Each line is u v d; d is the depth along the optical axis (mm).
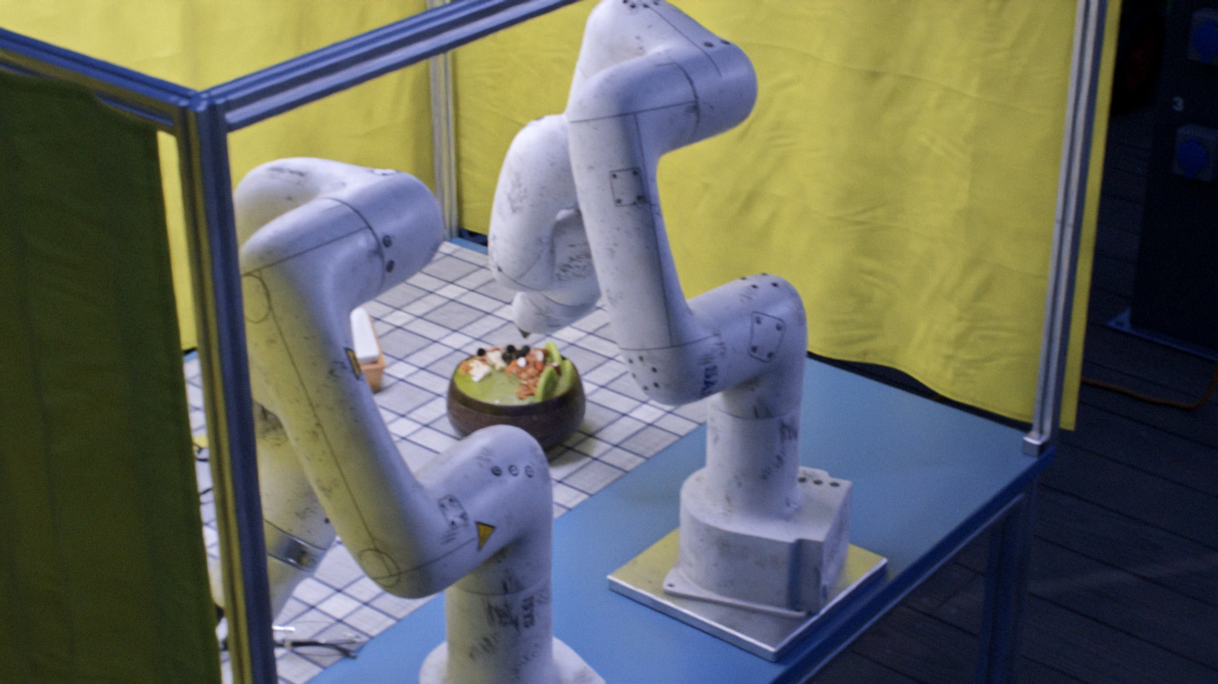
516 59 2336
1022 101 1935
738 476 1721
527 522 1442
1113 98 4948
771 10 2090
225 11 2140
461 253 2434
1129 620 3079
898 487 1955
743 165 2177
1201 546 3263
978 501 1933
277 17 2181
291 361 1330
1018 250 1998
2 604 1294
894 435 2045
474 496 1394
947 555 1923
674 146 1607
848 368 3806
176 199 2141
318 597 1787
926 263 2091
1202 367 3811
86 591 1188
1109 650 3011
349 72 1085
